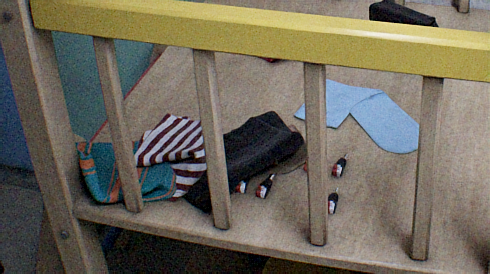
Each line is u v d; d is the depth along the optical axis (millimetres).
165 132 1219
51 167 1040
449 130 1268
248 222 1066
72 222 1088
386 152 1215
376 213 1088
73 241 1110
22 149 2141
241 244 1034
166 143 1183
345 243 1033
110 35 916
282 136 1175
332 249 1022
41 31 960
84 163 1066
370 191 1130
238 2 1673
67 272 1154
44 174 1051
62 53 1929
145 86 1371
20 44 942
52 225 1103
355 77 1410
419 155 918
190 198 1102
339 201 1110
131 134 1242
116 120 992
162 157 1129
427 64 845
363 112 1304
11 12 920
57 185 1055
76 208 1078
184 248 2080
